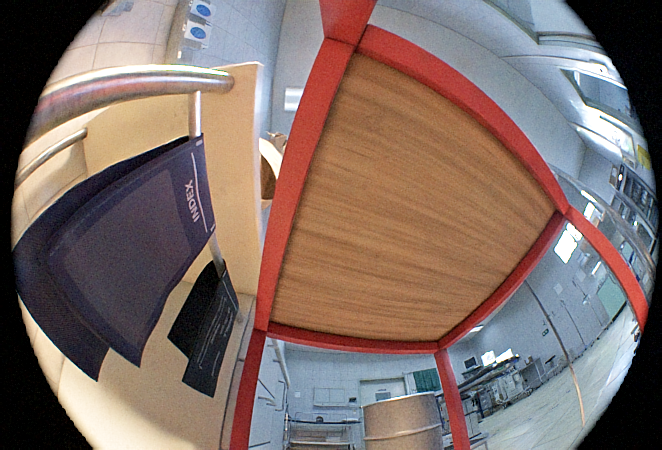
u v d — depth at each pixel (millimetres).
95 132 187
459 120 160
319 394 4207
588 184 1798
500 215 223
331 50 112
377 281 285
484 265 277
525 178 189
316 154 186
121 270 86
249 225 349
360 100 157
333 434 3298
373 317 341
